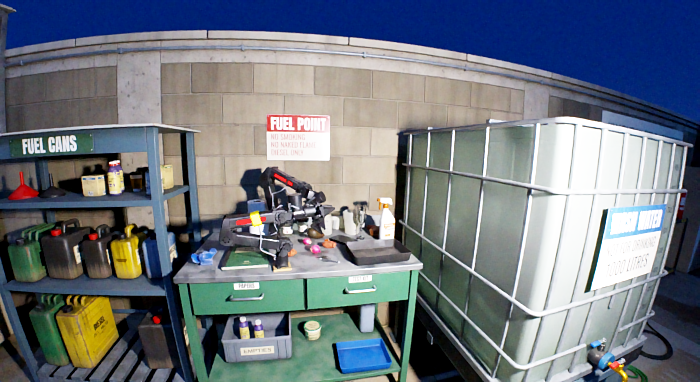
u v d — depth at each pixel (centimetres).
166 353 137.7
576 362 89.4
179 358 140.2
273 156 175.4
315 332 167.2
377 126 186.1
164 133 159.2
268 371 139.8
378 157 190.6
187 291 111.9
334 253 142.3
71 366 125.3
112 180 118.7
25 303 154.7
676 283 249.0
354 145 185.4
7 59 124.1
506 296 88.0
